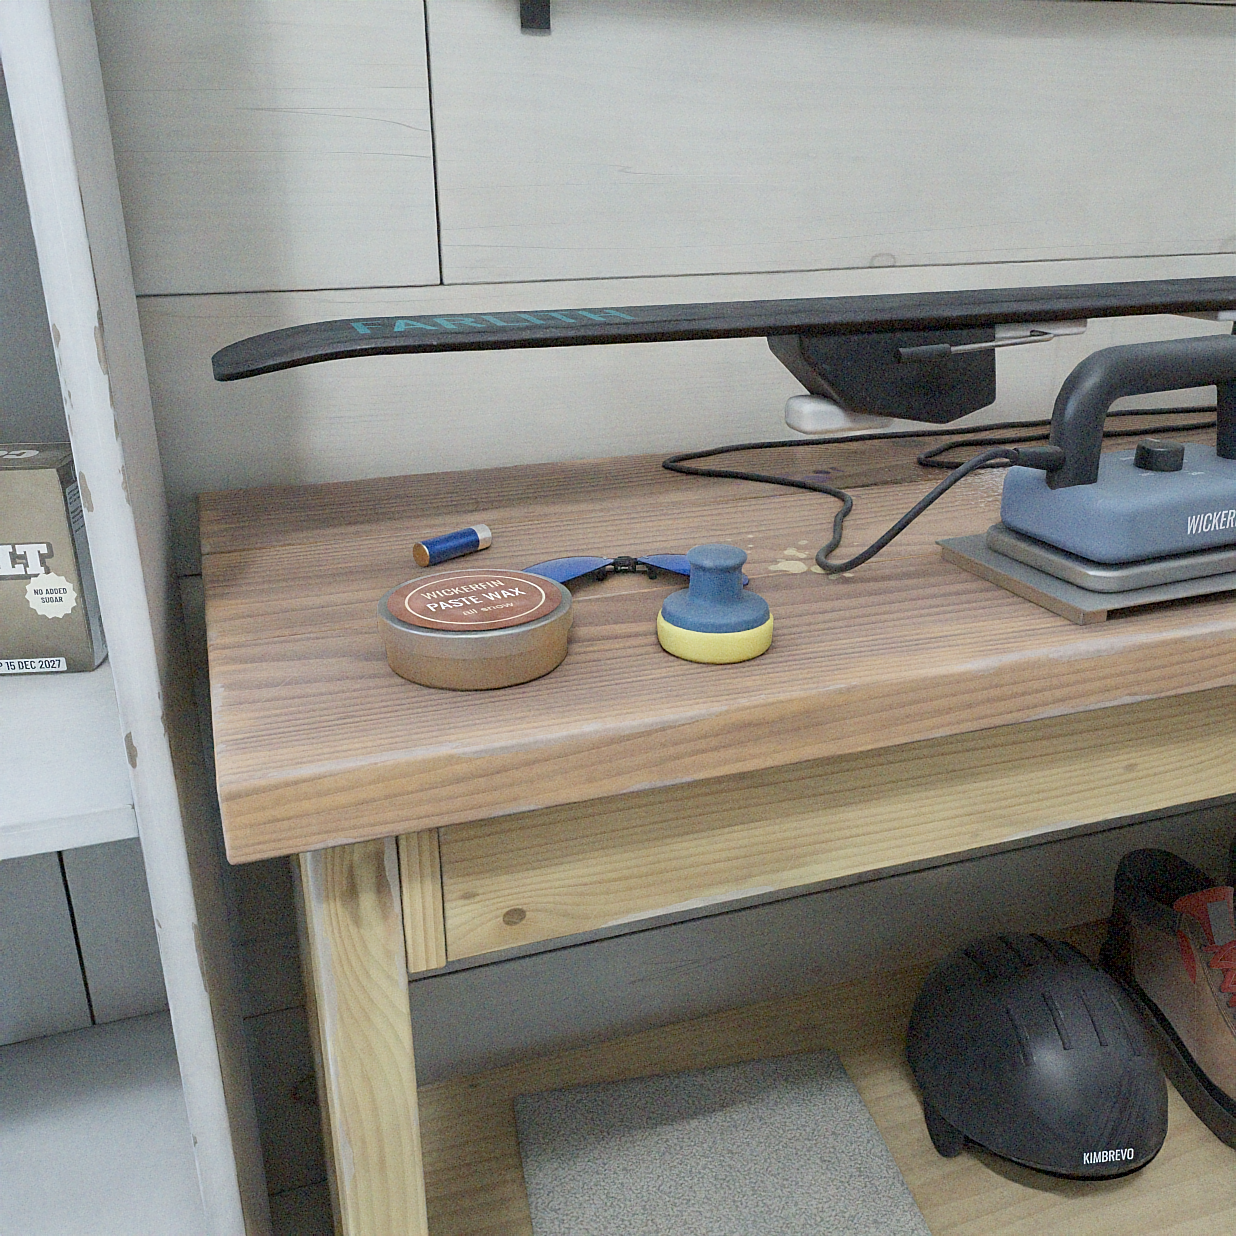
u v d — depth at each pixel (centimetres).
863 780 58.8
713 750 51.2
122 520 49.4
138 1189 79.1
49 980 91.6
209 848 78.6
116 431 48.1
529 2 80.6
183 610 87.4
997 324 76.1
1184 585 61.2
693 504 80.3
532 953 108.7
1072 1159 88.5
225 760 46.1
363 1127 55.4
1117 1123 88.6
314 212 81.1
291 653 56.1
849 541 72.0
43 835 53.2
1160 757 65.3
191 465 84.1
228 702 51.1
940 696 54.3
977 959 98.6
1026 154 97.6
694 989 116.5
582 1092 104.5
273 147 78.9
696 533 73.7
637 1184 95.5
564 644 54.6
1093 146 99.4
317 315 83.5
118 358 53.1
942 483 60.0
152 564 57.7
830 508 78.7
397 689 52.2
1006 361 103.7
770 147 90.3
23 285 75.1
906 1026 113.2
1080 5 94.7
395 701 51.1
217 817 93.9
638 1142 99.5
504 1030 110.5
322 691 52.1
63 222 45.0
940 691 54.2
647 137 86.9
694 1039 111.6
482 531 70.1
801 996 117.3
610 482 85.4
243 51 76.5
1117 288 80.7
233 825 45.0
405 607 53.6
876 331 73.0
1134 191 102.2
